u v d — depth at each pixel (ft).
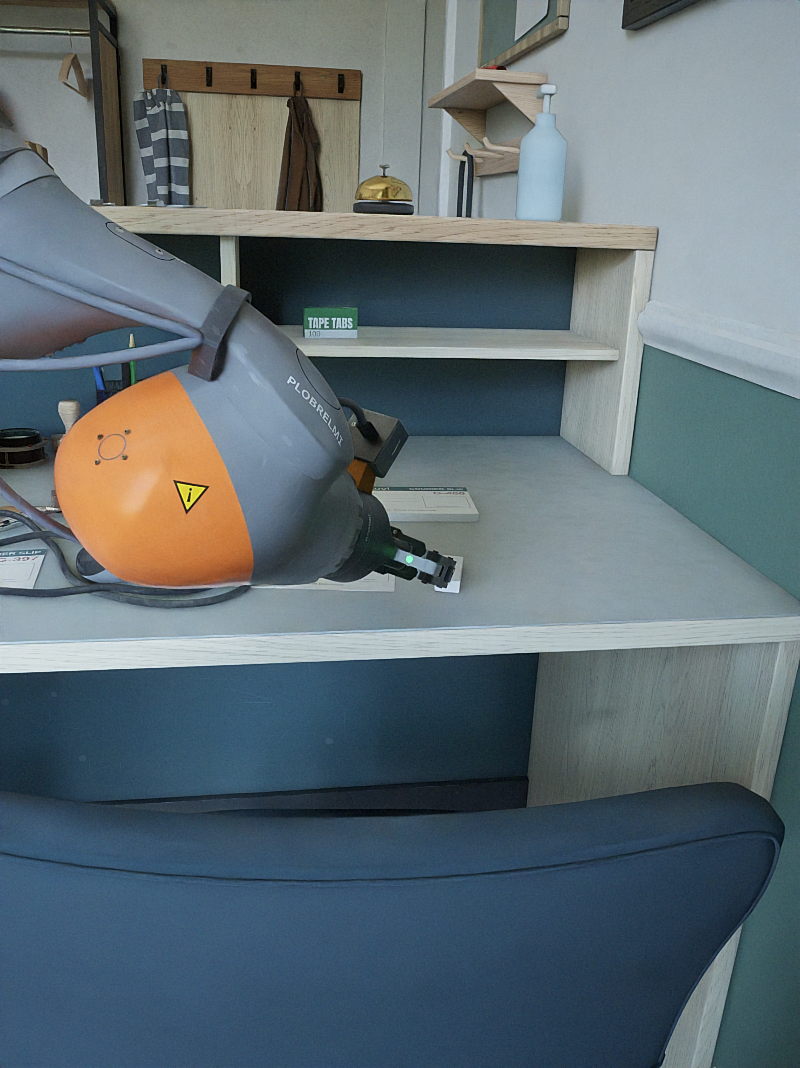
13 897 1.344
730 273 3.195
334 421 1.720
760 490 3.035
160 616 2.521
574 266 4.512
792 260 2.815
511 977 1.463
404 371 4.560
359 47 11.570
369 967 1.382
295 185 11.474
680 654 3.443
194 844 1.307
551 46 5.070
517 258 4.454
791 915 2.882
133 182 11.702
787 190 2.829
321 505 1.834
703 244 3.386
